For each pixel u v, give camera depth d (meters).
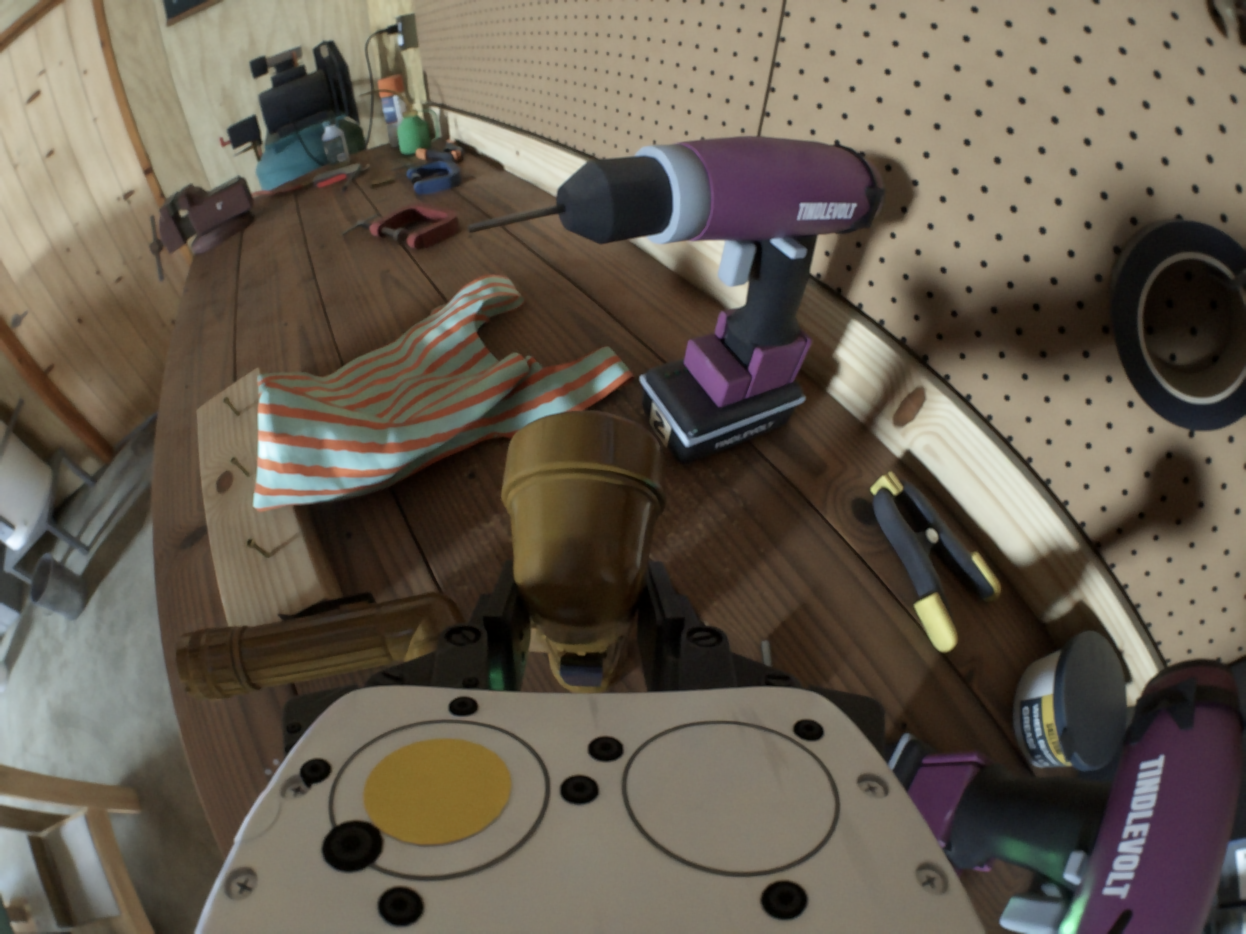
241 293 0.521
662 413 0.357
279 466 0.264
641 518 0.123
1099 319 0.170
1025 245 0.195
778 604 0.308
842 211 0.208
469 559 0.318
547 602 0.112
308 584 0.259
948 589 0.314
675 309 0.486
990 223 0.210
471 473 0.357
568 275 0.517
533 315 0.471
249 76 0.822
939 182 0.225
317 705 0.077
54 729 0.628
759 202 0.187
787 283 0.265
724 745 0.059
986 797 0.134
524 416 0.377
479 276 0.514
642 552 0.122
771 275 0.261
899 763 0.204
